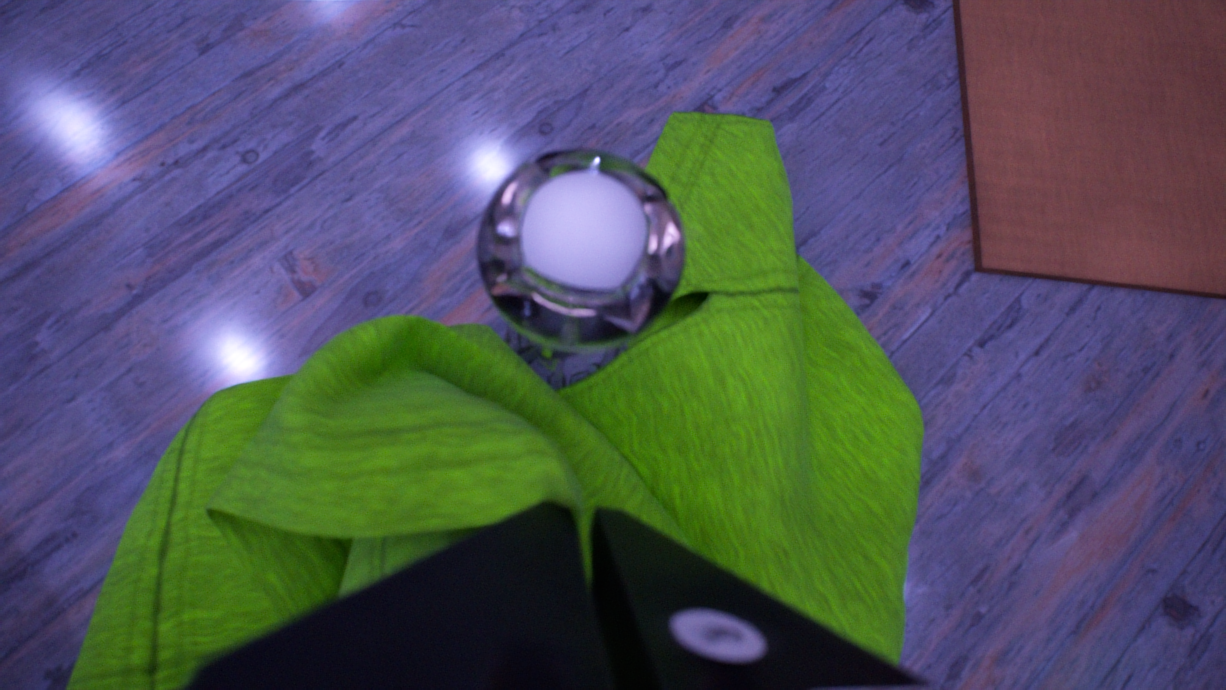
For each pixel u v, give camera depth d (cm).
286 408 13.0
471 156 22.0
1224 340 22.2
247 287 20.3
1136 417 21.2
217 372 19.5
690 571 8.3
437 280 20.8
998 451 20.6
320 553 15.8
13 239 20.1
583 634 6.3
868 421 19.9
